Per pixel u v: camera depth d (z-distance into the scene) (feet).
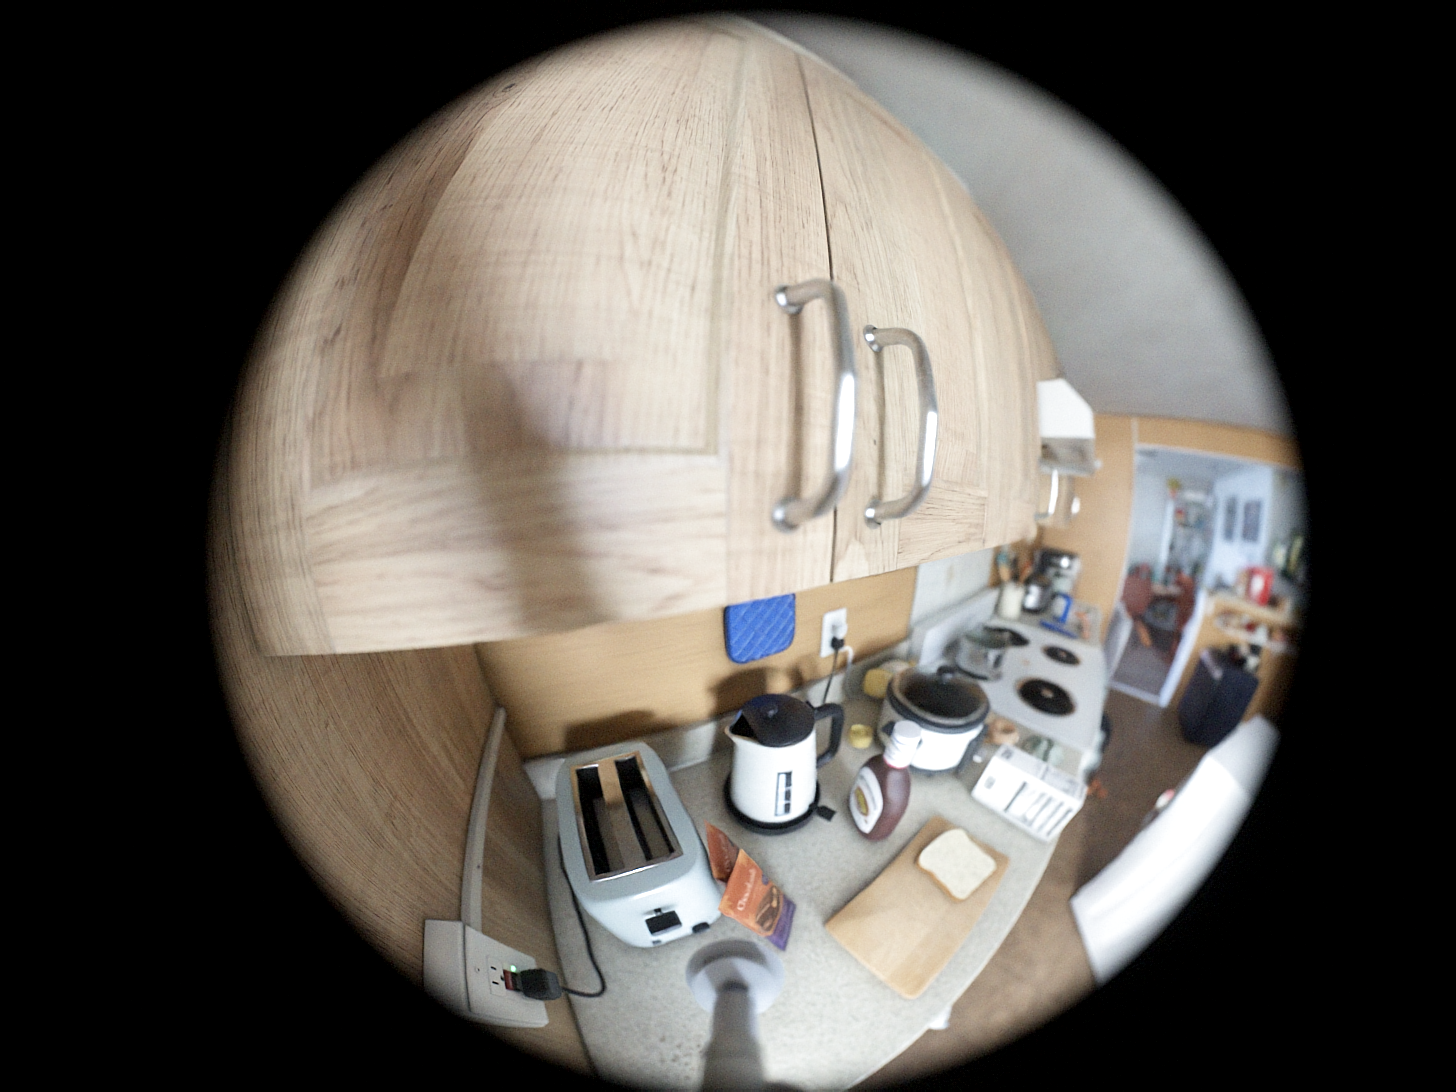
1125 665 5.450
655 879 0.601
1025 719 1.832
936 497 0.787
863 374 0.560
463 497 0.272
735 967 0.171
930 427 0.480
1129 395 3.179
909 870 0.898
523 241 0.210
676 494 0.422
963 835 0.985
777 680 2.091
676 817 0.863
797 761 1.225
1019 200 0.928
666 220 0.304
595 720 1.453
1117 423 4.321
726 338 0.408
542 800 1.235
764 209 0.363
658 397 0.391
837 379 0.360
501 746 1.036
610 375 0.345
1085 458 2.032
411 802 0.317
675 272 0.348
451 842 0.377
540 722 1.284
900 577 2.646
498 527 0.305
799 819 1.304
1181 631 5.821
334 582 0.167
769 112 0.257
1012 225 1.265
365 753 0.244
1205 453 2.141
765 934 0.583
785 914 0.707
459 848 0.393
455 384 0.237
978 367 0.911
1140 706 3.655
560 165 0.170
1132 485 4.296
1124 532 4.671
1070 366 3.397
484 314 0.225
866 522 0.632
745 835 1.242
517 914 0.416
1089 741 1.329
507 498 0.305
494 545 0.305
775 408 0.474
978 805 1.207
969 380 0.836
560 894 0.708
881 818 1.066
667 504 0.419
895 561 0.724
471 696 0.906
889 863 0.993
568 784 0.916
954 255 0.747
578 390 0.332
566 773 0.971
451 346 0.214
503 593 0.320
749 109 0.237
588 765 1.042
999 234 1.464
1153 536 7.782
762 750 1.208
